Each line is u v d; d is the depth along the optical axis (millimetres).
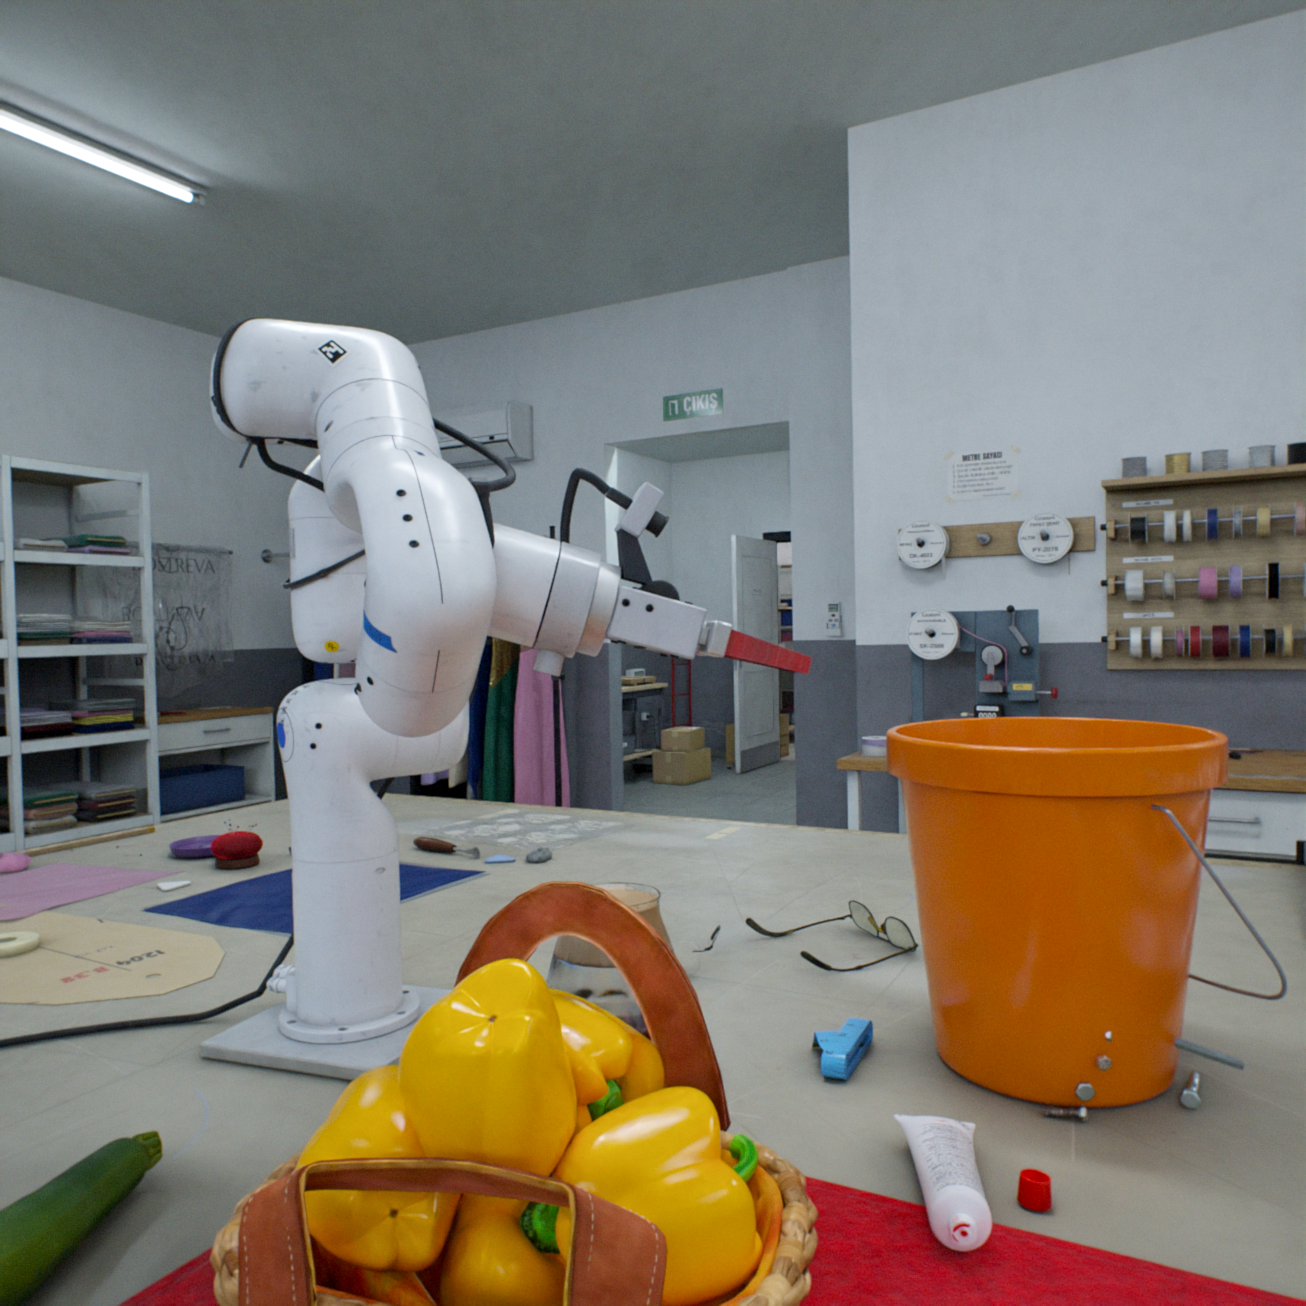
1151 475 2961
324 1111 799
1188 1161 699
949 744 782
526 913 565
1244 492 2835
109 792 4445
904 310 3287
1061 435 3074
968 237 3185
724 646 686
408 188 3739
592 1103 521
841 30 2802
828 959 1136
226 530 5581
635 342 5073
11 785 4057
